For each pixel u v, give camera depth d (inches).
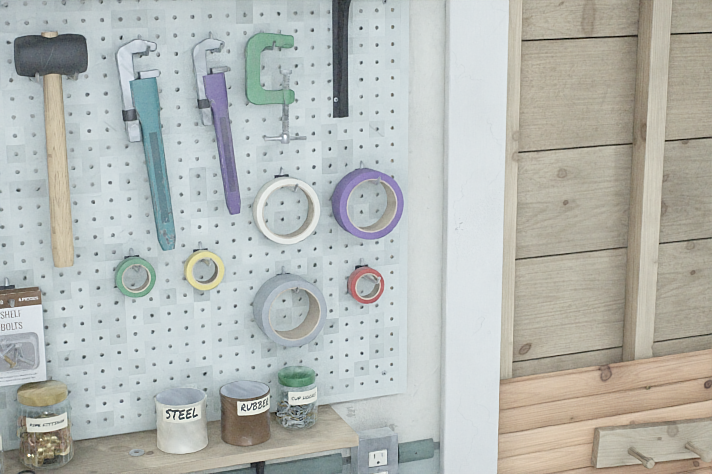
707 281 92.19
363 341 79.64
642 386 89.27
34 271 71.33
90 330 73.25
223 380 76.90
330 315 78.42
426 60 77.78
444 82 78.54
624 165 87.42
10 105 68.80
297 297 77.36
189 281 73.51
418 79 77.88
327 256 77.44
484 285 81.93
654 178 86.55
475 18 77.42
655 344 91.83
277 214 75.68
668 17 84.04
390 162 77.49
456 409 83.33
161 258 73.77
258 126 74.01
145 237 73.14
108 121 70.87
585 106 85.27
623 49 85.30
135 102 69.75
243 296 76.11
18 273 71.03
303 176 75.71
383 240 78.53
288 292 77.08
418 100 78.20
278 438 75.51
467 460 84.54
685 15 86.40
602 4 83.96
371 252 78.43
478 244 81.09
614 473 90.15
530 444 87.03
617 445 88.72
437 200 80.23
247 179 74.52
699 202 90.34
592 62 84.69
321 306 75.71
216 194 74.06
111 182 72.64
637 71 85.81
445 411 83.09
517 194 84.97
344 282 78.25
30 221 70.61
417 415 83.31
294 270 76.89
